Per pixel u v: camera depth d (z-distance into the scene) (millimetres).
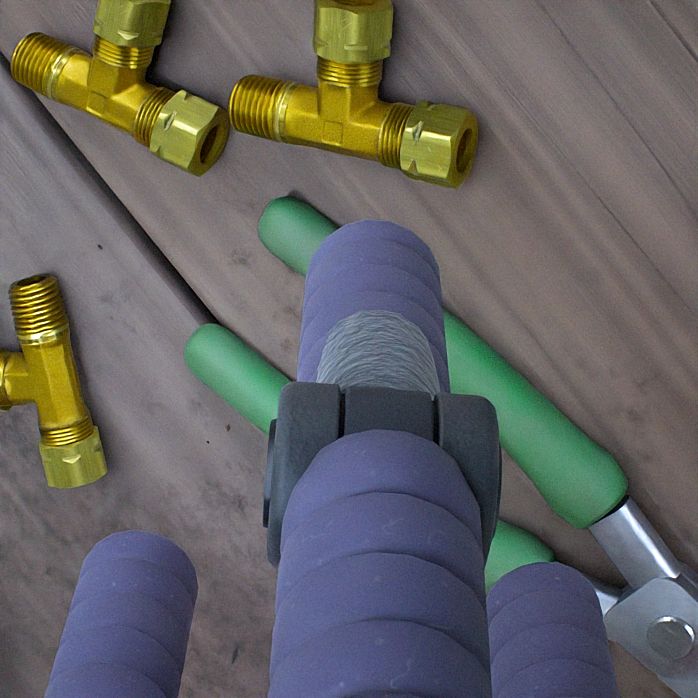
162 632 164
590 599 175
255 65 346
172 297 381
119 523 416
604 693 159
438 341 140
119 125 349
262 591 405
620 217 326
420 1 325
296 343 371
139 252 380
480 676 91
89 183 380
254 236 364
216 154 353
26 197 387
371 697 85
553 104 322
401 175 343
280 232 346
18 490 427
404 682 86
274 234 347
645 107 314
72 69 351
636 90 313
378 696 85
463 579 97
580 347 341
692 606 339
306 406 110
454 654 90
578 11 312
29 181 384
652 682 367
